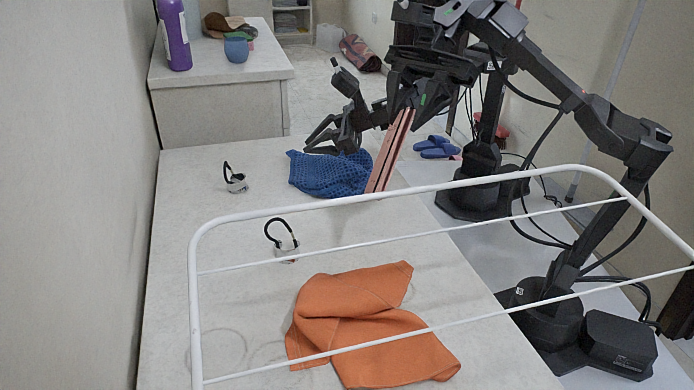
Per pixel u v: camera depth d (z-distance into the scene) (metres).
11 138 0.370
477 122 2.456
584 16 1.754
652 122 0.661
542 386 0.595
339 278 0.706
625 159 0.626
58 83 0.501
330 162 0.995
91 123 0.608
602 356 0.819
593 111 0.627
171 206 0.913
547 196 1.278
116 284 0.616
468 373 0.609
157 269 0.761
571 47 1.838
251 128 1.260
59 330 0.410
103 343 0.526
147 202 0.933
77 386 0.432
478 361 0.625
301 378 0.596
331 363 0.616
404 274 0.751
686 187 1.458
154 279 0.741
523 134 2.206
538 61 0.647
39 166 0.418
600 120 0.618
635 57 1.568
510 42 0.640
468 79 0.639
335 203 0.516
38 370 0.359
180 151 1.106
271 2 4.260
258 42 1.393
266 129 1.275
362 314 0.639
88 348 0.476
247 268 0.768
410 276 0.751
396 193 0.534
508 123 2.309
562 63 1.897
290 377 0.597
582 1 1.753
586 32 1.755
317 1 4.702
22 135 0.391
